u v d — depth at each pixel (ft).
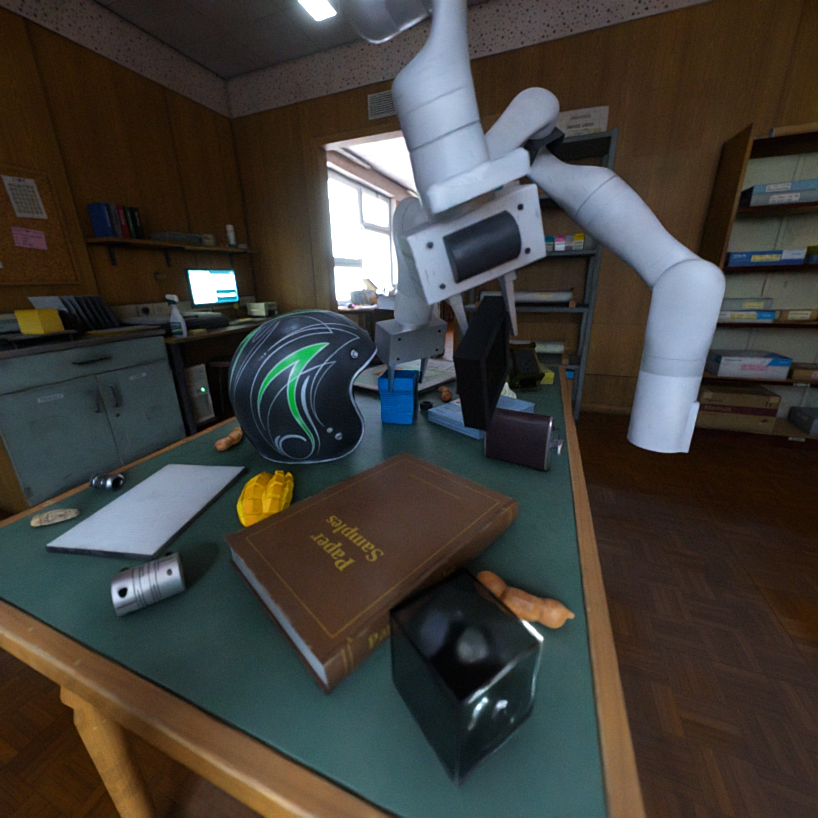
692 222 7.728
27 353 5.377
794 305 7.467
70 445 6.028
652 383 2.090
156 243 8.422
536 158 2.315
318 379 1.898
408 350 2.339
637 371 8.944
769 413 7.300
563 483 1.856
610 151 6.818
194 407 8.437
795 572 4.357
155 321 7.669
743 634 3.635
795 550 4.695
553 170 2.234
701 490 6.033
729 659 3.406
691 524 5.231
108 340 6.365
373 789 0.762
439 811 0.728
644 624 3.768
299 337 1.912
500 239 1.115
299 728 0.869
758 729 2.882
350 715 0.892
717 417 7.637
